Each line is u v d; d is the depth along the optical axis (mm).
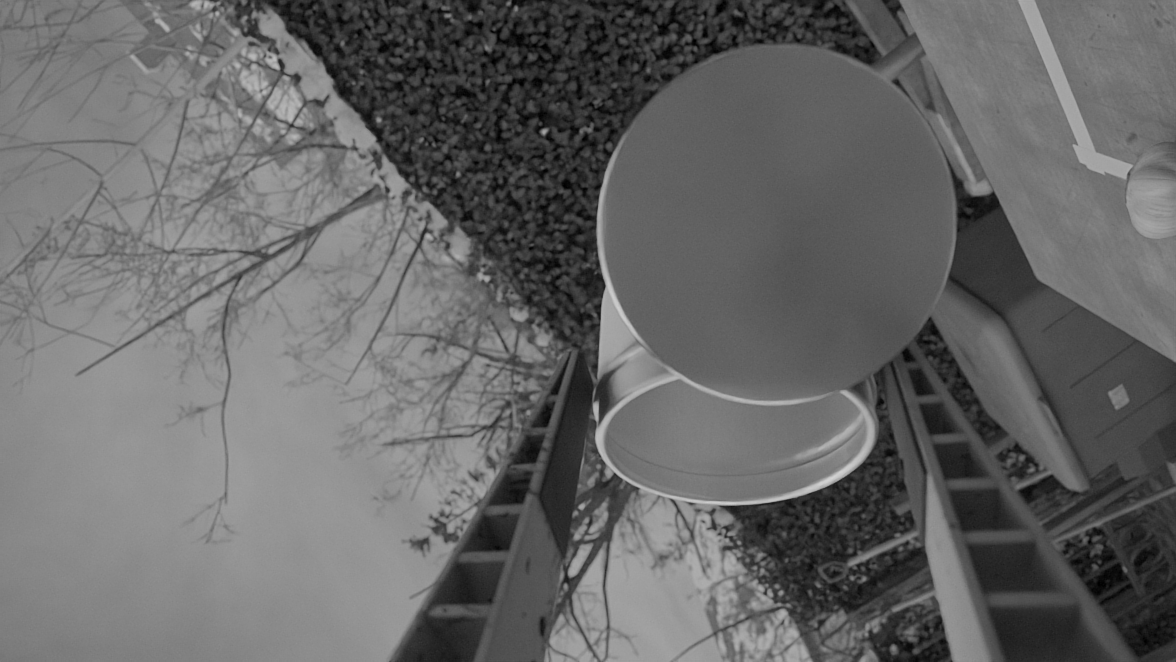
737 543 3378
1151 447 2812
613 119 2494
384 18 2460
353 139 2400
